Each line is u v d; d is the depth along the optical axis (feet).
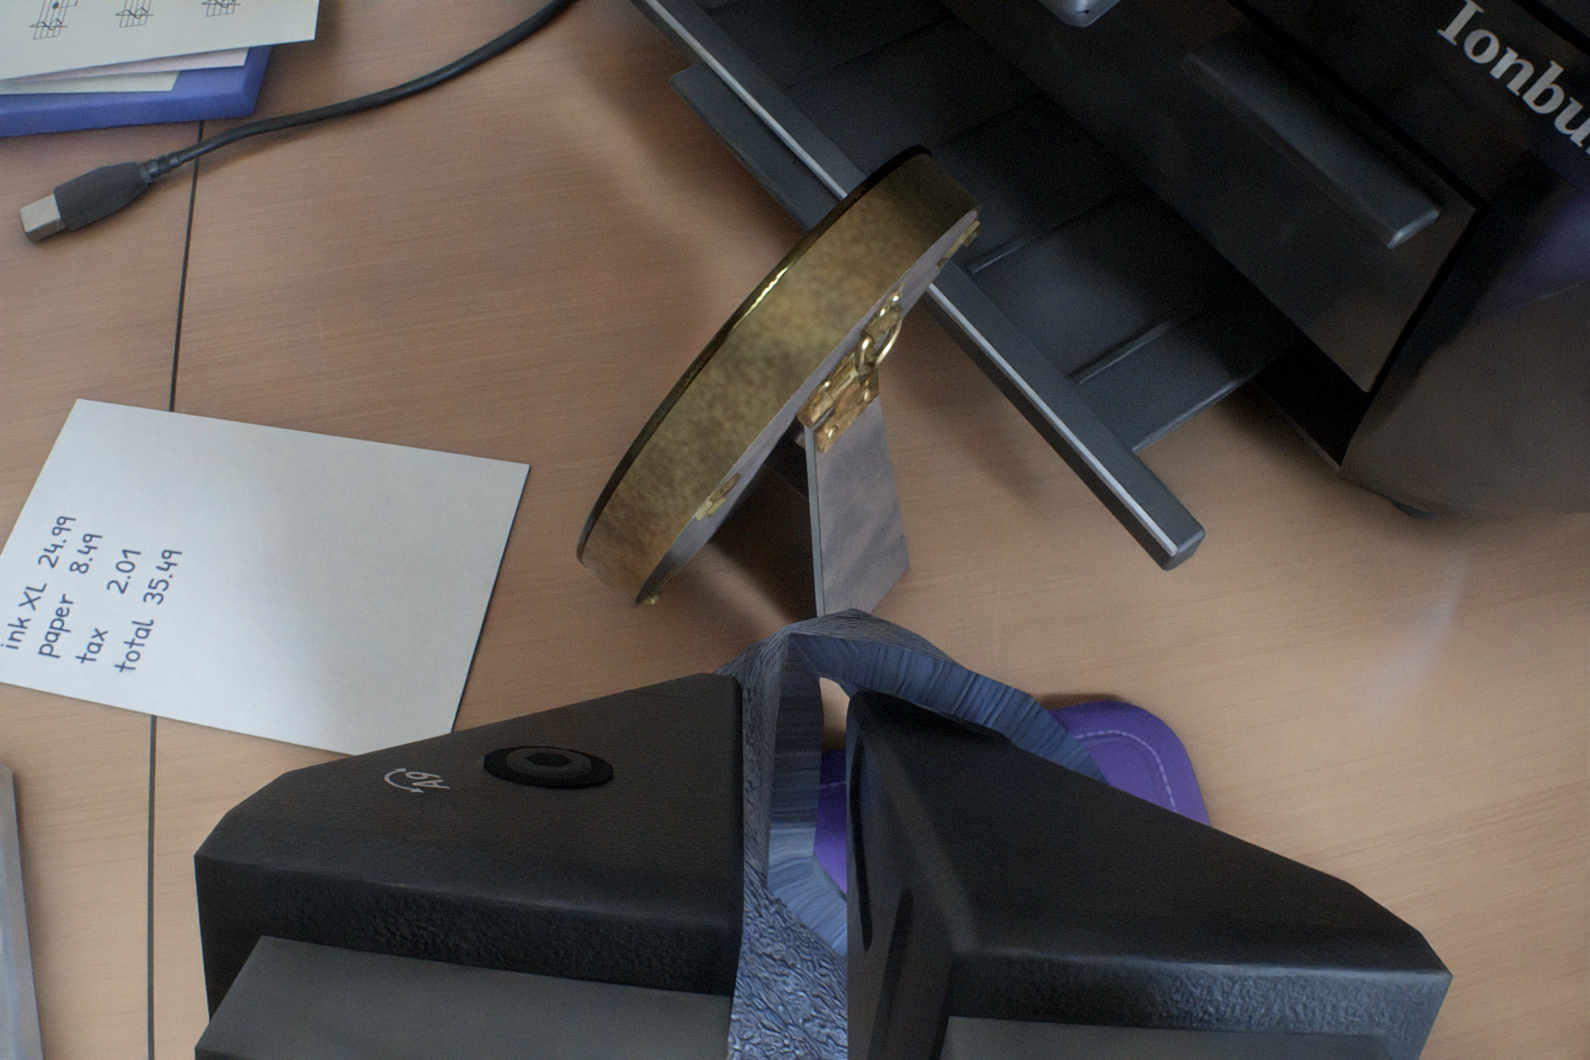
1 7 1.176
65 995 0.781
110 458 0.982
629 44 1.240
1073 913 0.197
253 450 0.991
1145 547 0.887
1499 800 0.888
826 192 1.012
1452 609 0.964
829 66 1.095
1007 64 1.112
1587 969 0.827
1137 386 0.943
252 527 0.957
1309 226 0.765
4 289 1.069
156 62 1.153
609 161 1.159
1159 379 0.947
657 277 1.093
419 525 0.963
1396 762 0.901
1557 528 1.005
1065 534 0.984
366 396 1.023
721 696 0.346
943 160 1.049
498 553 0.954
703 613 0.940
